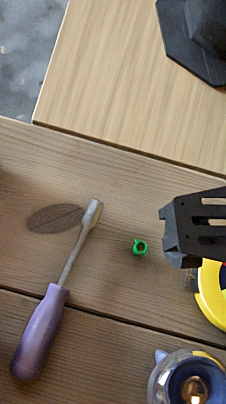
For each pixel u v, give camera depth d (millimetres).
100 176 630
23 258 602
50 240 609
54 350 585
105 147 638
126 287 606
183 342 600
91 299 600
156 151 791
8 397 570
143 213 626
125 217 623
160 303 606
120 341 593
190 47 821
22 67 1569
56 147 632
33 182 621
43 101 790
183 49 820
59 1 1625
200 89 818
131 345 594
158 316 603
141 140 792
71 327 592
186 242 399
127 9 835
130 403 581
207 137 803
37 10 1612
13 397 571
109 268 609
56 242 609
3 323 586
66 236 612
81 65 808
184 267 442
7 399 570
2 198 614
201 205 413
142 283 609
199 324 606
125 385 584
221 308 582
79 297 599
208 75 815
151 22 834
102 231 617
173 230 404
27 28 1596
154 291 608
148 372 589
